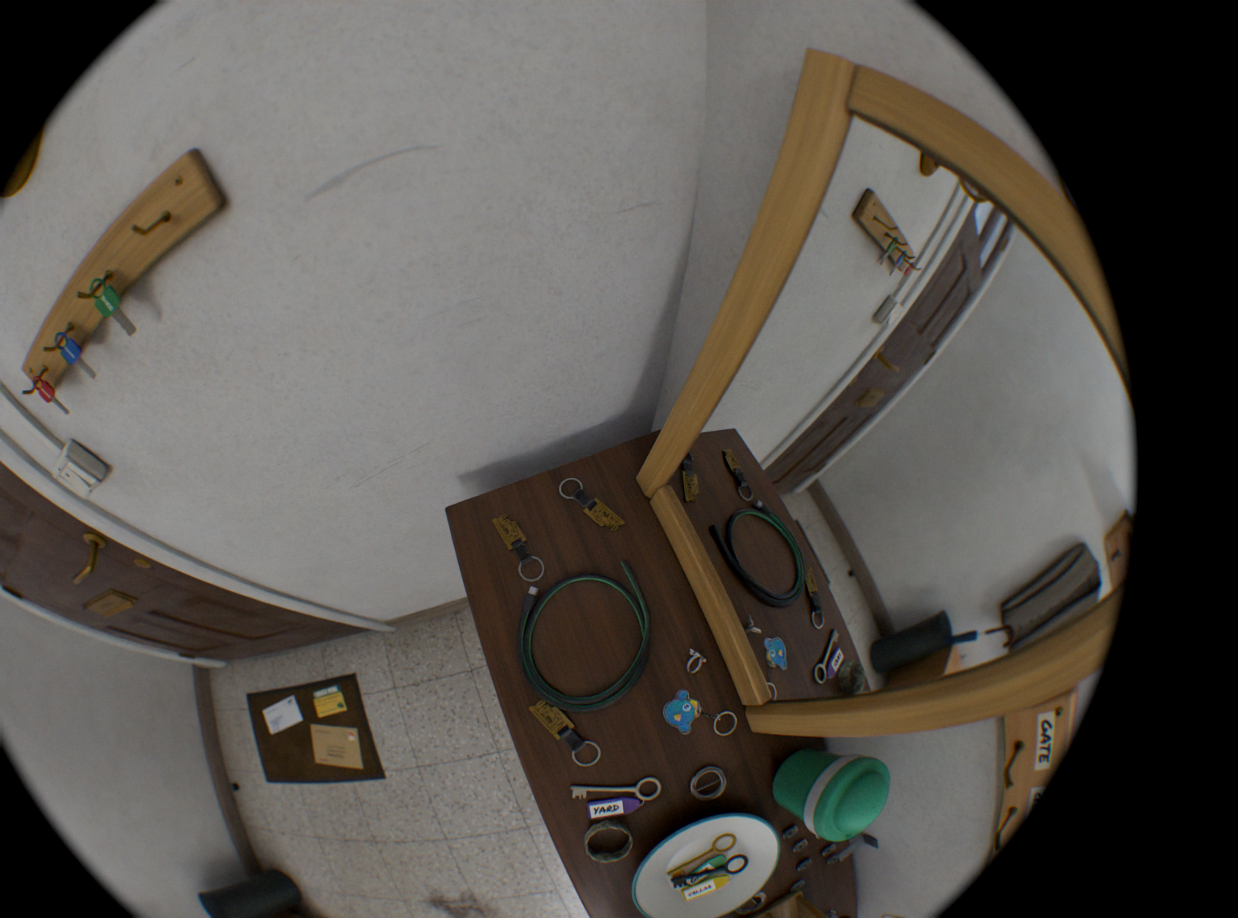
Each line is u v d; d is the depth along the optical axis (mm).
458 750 958
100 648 558
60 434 160
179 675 927
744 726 288
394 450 435
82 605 388
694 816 245
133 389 201
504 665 360
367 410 365
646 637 344
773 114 133
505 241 263
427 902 621
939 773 89
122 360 174
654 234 292
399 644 1158
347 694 1067
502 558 422
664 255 316
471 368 370
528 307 329
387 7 77
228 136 106
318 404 331
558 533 429
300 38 72
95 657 512
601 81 159
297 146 139
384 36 96
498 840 778
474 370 374
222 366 245
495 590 404
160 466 284
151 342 184
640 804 261
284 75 91
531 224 256
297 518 476
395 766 932
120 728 462
